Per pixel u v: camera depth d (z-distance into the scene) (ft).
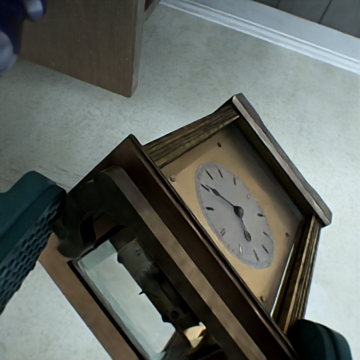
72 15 1.412
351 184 2.644
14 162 2.364
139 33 1.427
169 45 3.184
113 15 1.347
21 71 2.793
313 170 2.664
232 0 3.617
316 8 3.502
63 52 1.586
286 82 3.137
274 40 3.396
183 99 2.862
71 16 1.418
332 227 2.428
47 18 1.467
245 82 3.064
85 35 1.469
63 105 2.670
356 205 2.551
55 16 1.445
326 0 3.411
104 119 2.651
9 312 1.886
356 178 2.680
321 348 0.318
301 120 2.919
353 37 3.575
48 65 1.685
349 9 3.398
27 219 0.275
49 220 0.333
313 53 3.373
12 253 0.256
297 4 3.538
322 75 3.258
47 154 2.430
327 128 2.912
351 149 2.828
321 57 3.360
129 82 1.591
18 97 2.654
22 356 1.787
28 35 1.579
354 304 2.162
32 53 1.659
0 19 1.182
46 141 2.484
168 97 2.851
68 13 1.411
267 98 2.998
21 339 1.827
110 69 1.569
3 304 0.317
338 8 3.427
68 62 1.624
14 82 2.725
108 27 1.398
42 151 2.437
